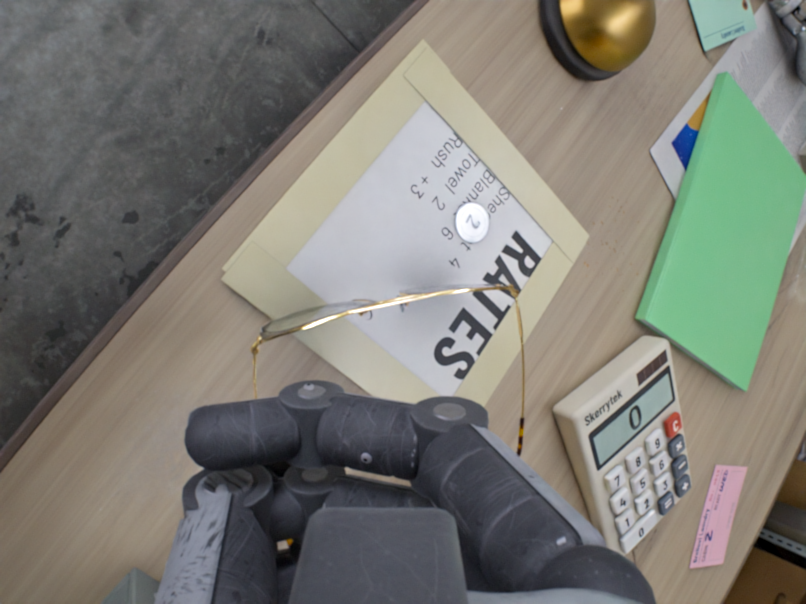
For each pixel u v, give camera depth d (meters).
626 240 0.374
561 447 0.360
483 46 0.305
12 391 0.942
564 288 0.349
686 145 0.398
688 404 0.426
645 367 0.356
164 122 1.034
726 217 0.413
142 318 0.232
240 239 0.250
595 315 0.365
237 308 0.252
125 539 0.235
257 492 0.117
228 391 0.253
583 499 0.375
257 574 0.096
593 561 0.070
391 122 0.280
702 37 0.399
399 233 0.288
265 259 0.254
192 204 1.074
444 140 0.296
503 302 0.324
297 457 0.120
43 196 0.944
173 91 1.037
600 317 0.367
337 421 0.115
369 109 0.273
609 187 0.362
